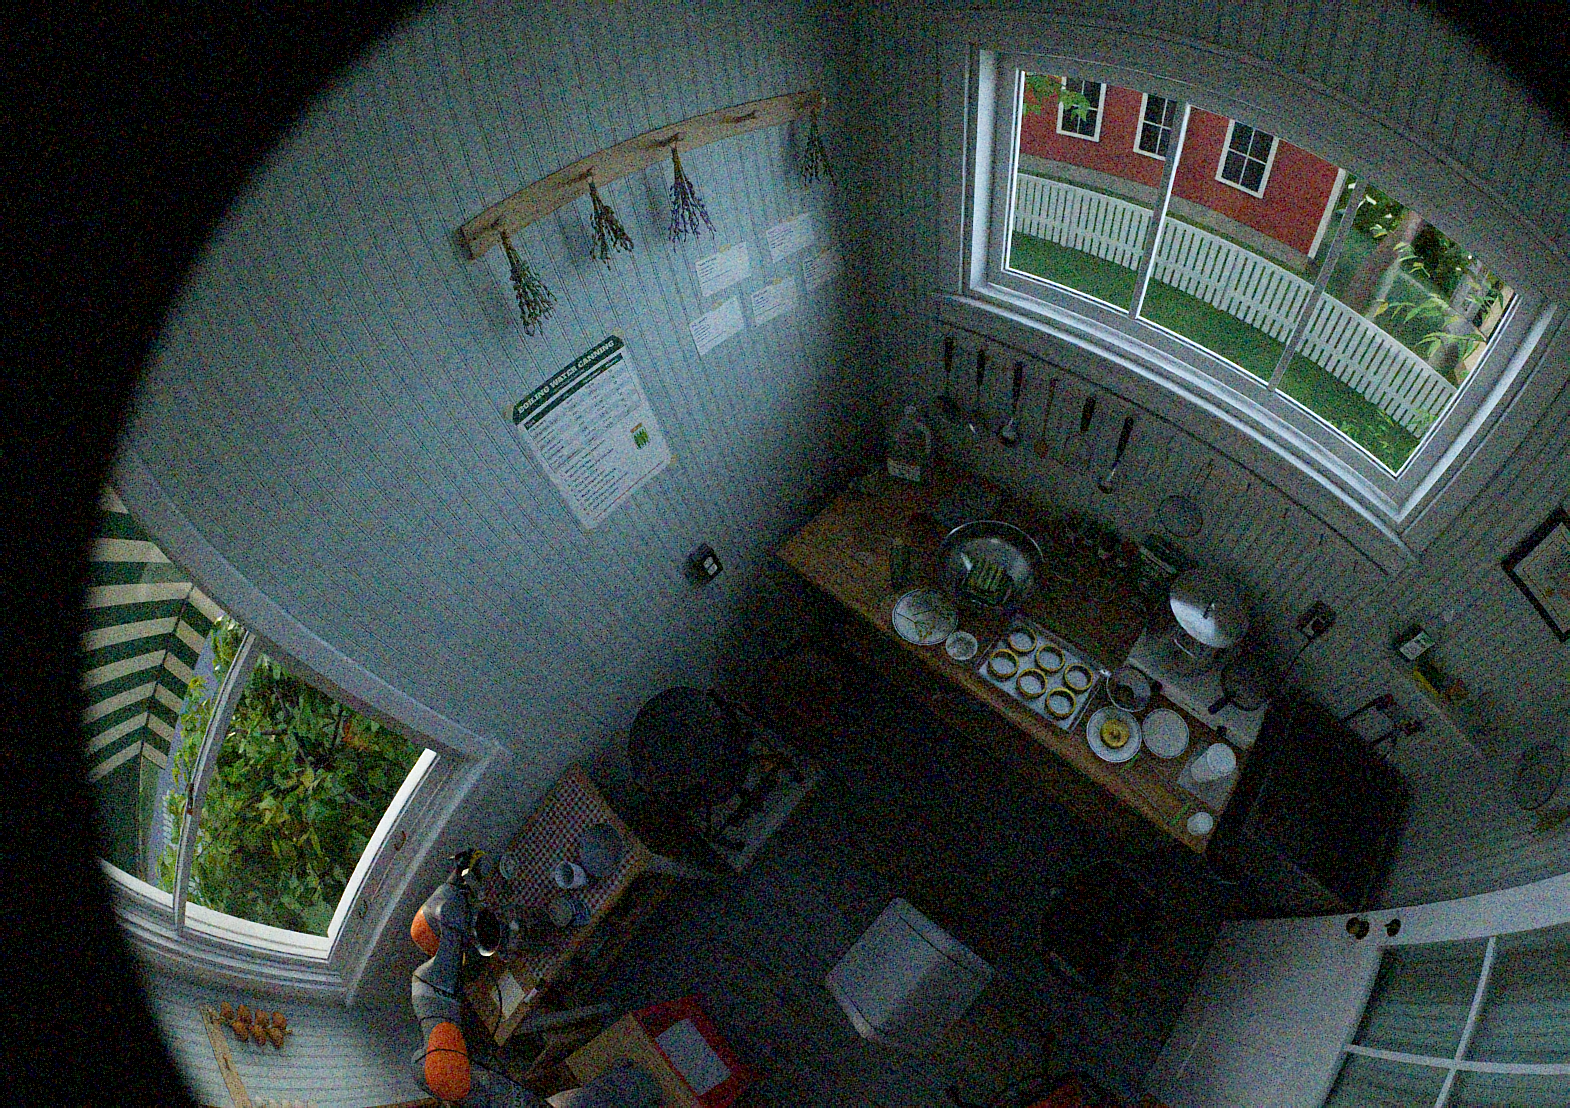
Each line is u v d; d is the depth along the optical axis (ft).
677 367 3.470
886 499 5.825
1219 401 3.345
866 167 3.225
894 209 3.533
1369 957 3.175
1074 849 6.924
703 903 6.590
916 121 2.609
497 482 2.734
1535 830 2.126
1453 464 2.186
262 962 1.382
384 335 1.371
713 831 6.172
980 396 4.965
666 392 3.548
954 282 3.888
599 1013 5.478
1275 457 3.227
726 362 3.833
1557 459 1.399
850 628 7.514
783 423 4.909
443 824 3.450
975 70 1.992
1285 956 4.497
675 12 0.998
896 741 7.592
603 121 1.476
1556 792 2.082
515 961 3.953
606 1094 3.171
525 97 0.934
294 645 1.636
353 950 2.674
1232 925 6.003
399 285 1.250
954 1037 5.882
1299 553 3.819
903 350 5.044
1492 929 1.918
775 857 6.893
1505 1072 1.058
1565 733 2.186
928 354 4.893
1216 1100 3.901
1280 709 5.376
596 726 5.081
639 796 6.493
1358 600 3.640
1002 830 7.055
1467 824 3.199
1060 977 5.030
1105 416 4.212
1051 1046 5.788
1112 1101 3.745
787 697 7.801
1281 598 4.316
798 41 1.748
